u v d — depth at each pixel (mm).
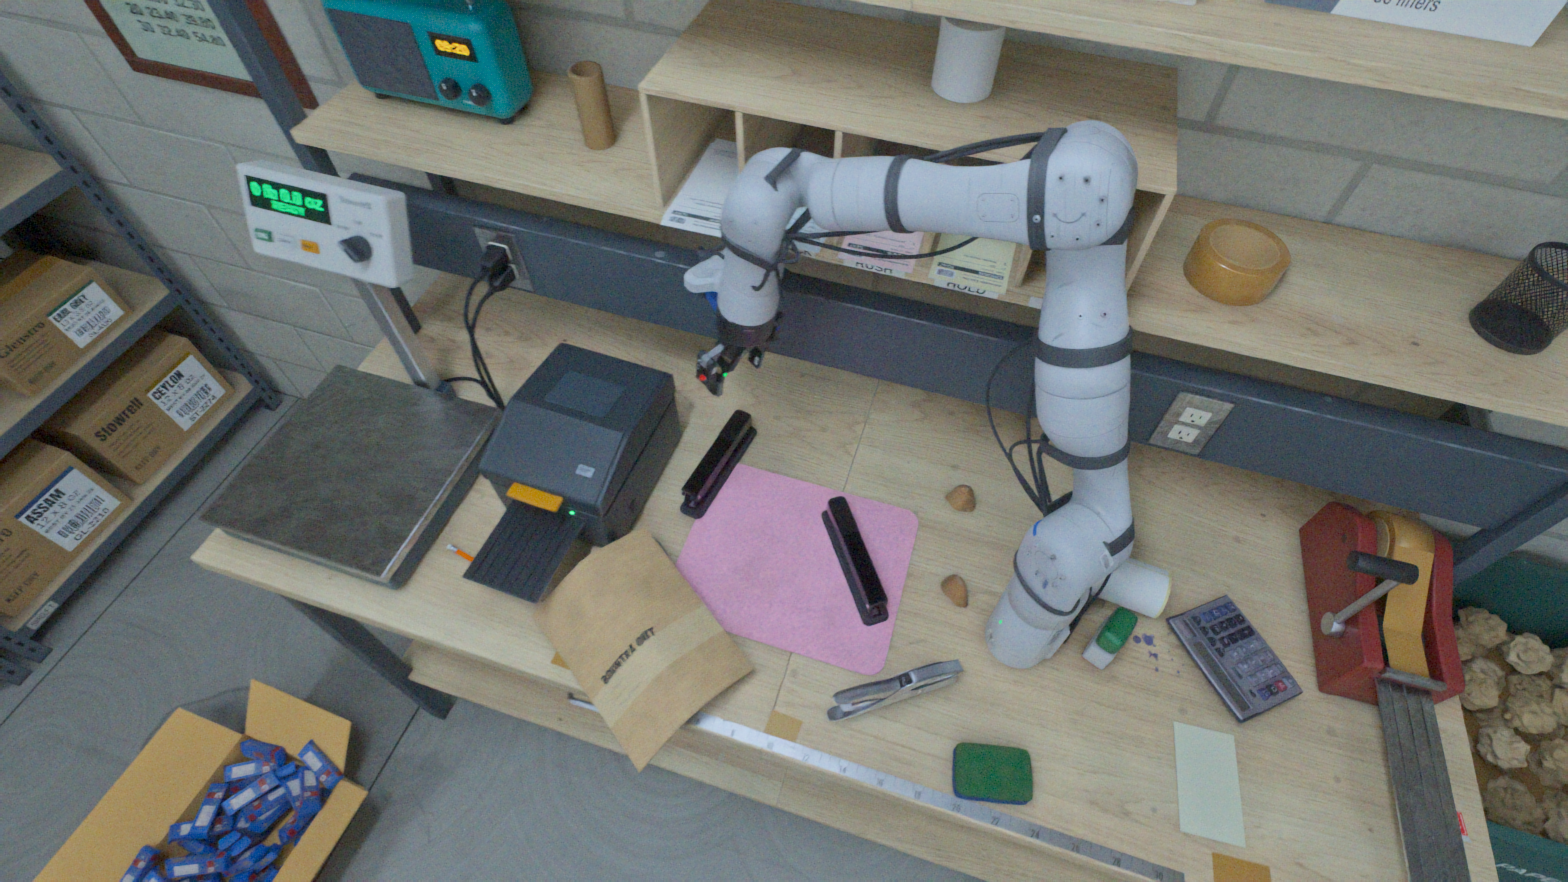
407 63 1051
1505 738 1224
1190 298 916
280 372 2376
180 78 1456
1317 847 956
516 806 1774
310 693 1918
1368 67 630
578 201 1020
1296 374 1234
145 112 1595
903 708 1048
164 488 2155
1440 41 651
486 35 992
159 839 1617
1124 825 966
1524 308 904
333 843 1549
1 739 1837
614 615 1059
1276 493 1274
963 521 1228
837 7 1002
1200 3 684
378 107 1124
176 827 1624
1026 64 911
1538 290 939
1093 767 1007
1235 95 940
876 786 987
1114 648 1028
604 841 1734
